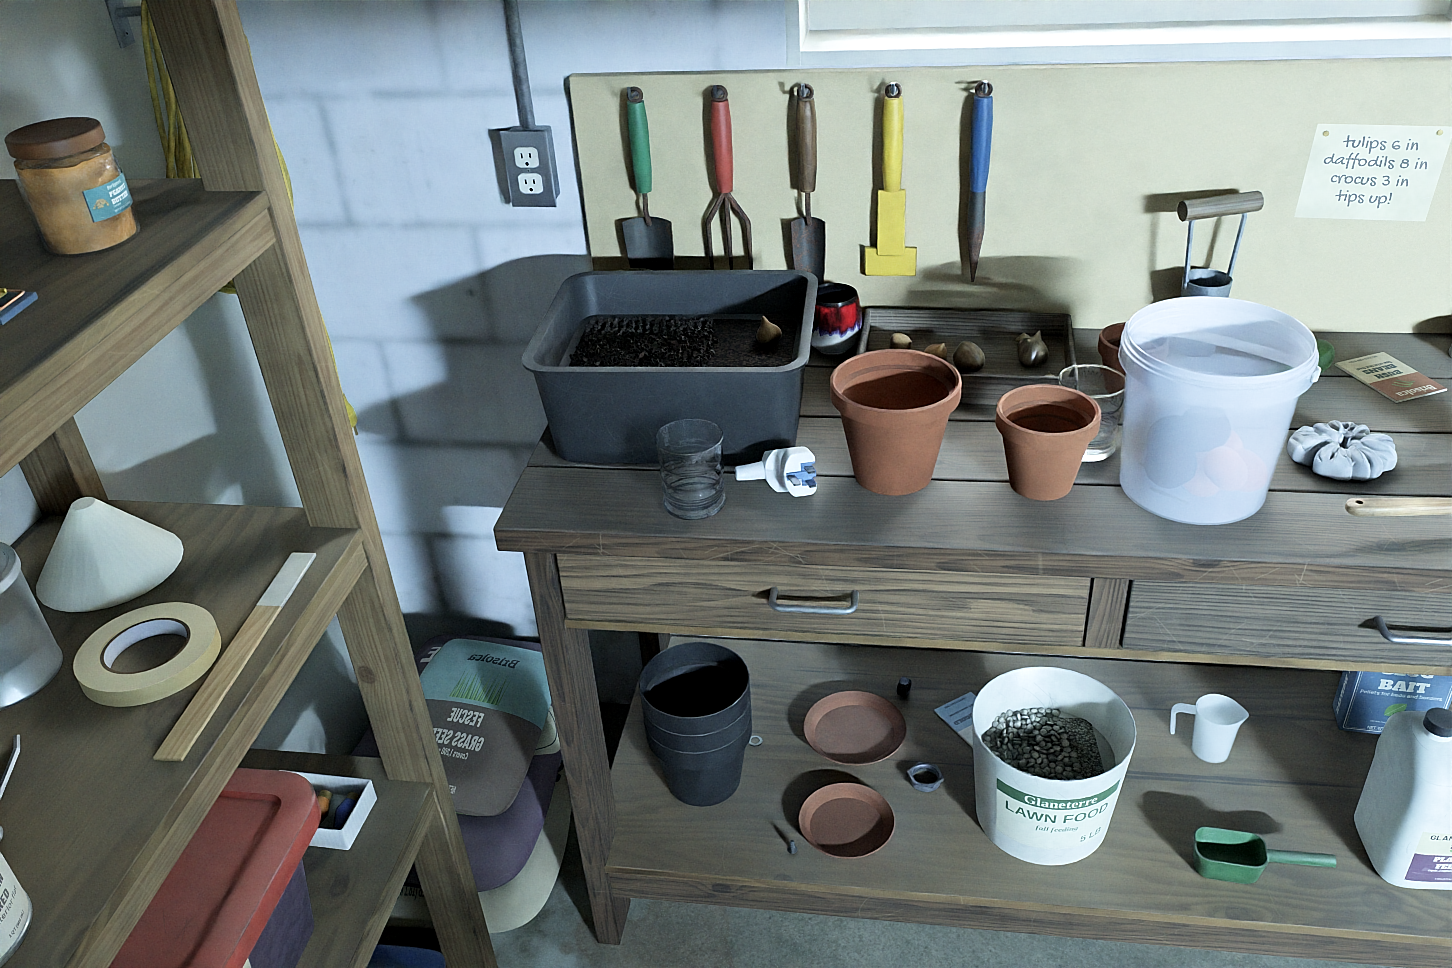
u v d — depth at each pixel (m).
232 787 1.317
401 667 1.461
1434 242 1.658
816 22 1.732
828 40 1.700
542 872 1.994
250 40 1.768
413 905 1.954
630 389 1.492
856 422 1.419
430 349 2.023
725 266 1.836
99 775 1.051
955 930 1.950
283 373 1.239
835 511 1.455
